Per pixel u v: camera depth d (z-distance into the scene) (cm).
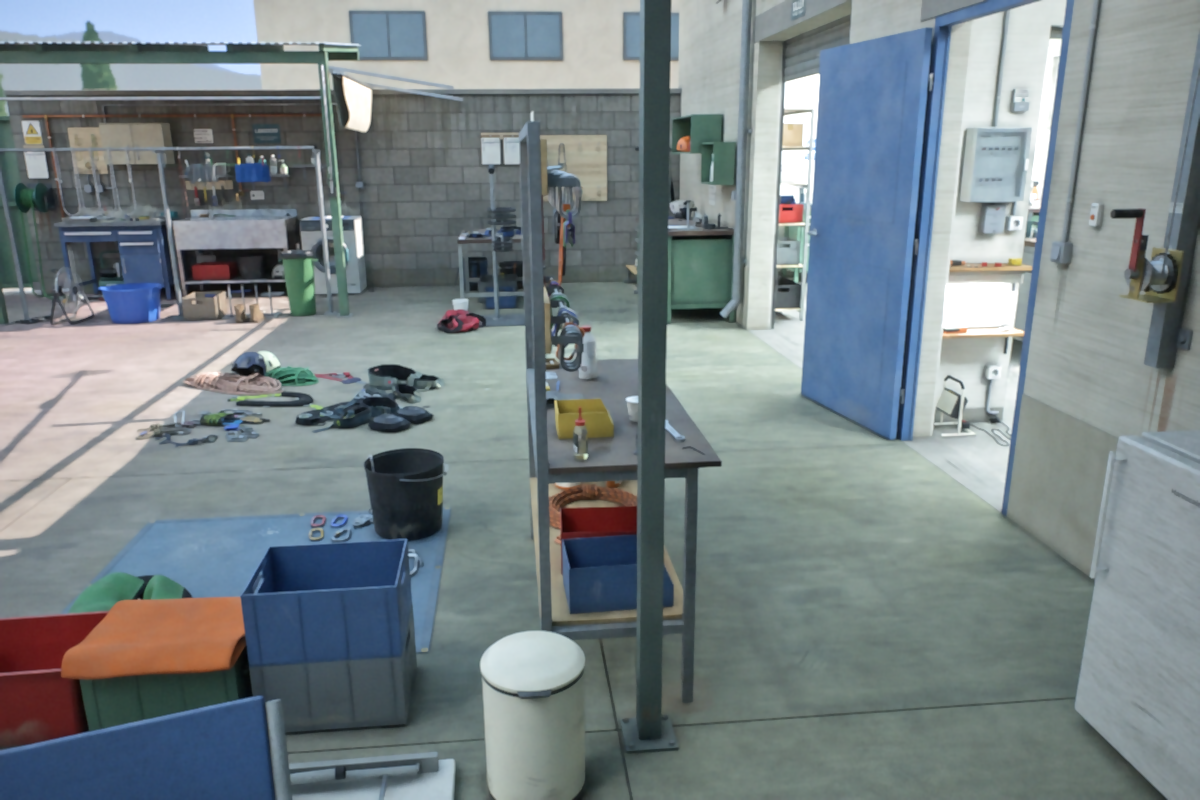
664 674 265.4
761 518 377.8
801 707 249.0
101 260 1004.8
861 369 497.2
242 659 237.6
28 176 982.9
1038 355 350.3
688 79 988.2
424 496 355.0
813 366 549.3
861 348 495.5
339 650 233.6
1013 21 452.1
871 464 441.8
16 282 1041.8
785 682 260.8
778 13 659.6
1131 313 297.1
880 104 459.4
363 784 215.1
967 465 439.1
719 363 656.6
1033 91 462.8
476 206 1042.5
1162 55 279.1
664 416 210.4
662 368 207.1
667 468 230.3
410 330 791.3
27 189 968.5
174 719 115.9
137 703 232.2
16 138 974.1
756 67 723.4
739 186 757.4
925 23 433.7
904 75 438.1
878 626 291.1
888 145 455.6
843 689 257.2
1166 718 205.6
